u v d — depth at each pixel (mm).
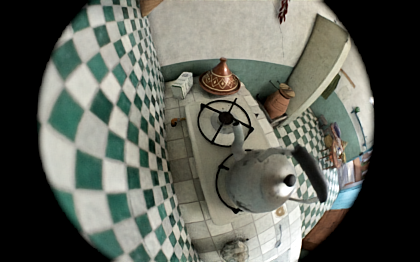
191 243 188
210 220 269
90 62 57
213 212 240
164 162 337
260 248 142
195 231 236
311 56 496
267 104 1046
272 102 970
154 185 202
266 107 1081
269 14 307
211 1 260
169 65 585
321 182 52
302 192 832
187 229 240
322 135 1376
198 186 350
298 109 937
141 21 201
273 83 1017
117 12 61
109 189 69
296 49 564
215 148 367
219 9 311
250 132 389
